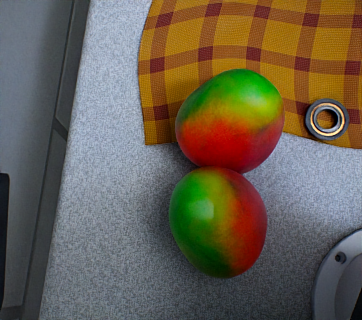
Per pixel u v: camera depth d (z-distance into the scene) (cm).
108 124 44.9
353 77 44.9
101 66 46.0
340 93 44.8
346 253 41.2
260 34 46.1
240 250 36.4
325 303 40.4
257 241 37.5
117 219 43.2
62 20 65.6
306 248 42.3
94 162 44.3
